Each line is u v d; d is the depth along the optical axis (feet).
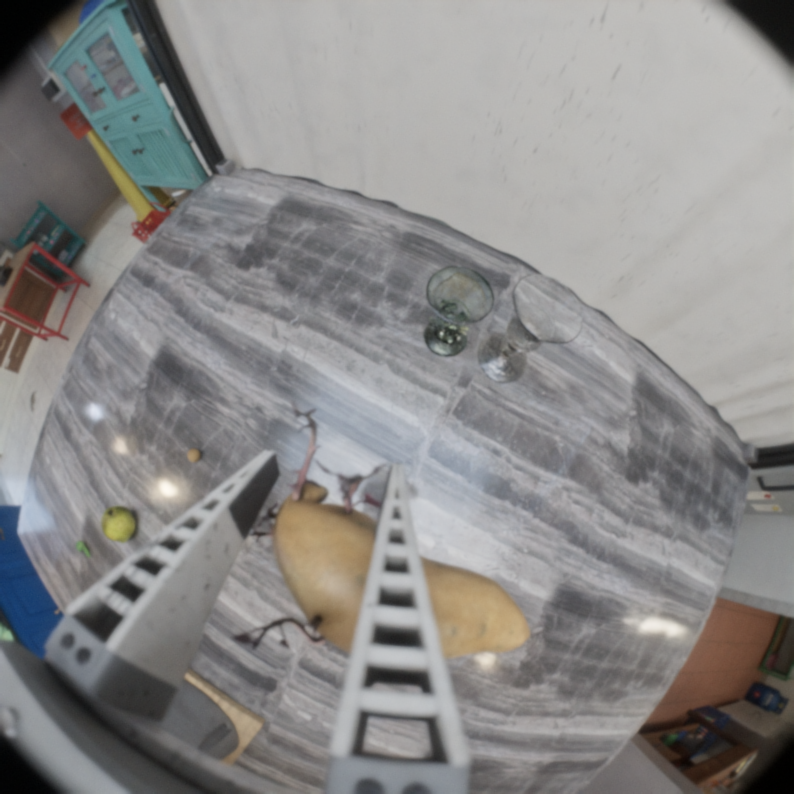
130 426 1.393
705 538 1.285
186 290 1.600
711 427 1.466
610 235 1.131
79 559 1.156
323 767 0.926
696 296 1.009
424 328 1.549
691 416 1.480
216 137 1.578
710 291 0.923
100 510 1.260
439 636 0.273
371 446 1.412
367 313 1.563
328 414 1.441
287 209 1.749
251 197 1.792
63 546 1.159
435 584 0.308
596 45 0.375
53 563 1.108
